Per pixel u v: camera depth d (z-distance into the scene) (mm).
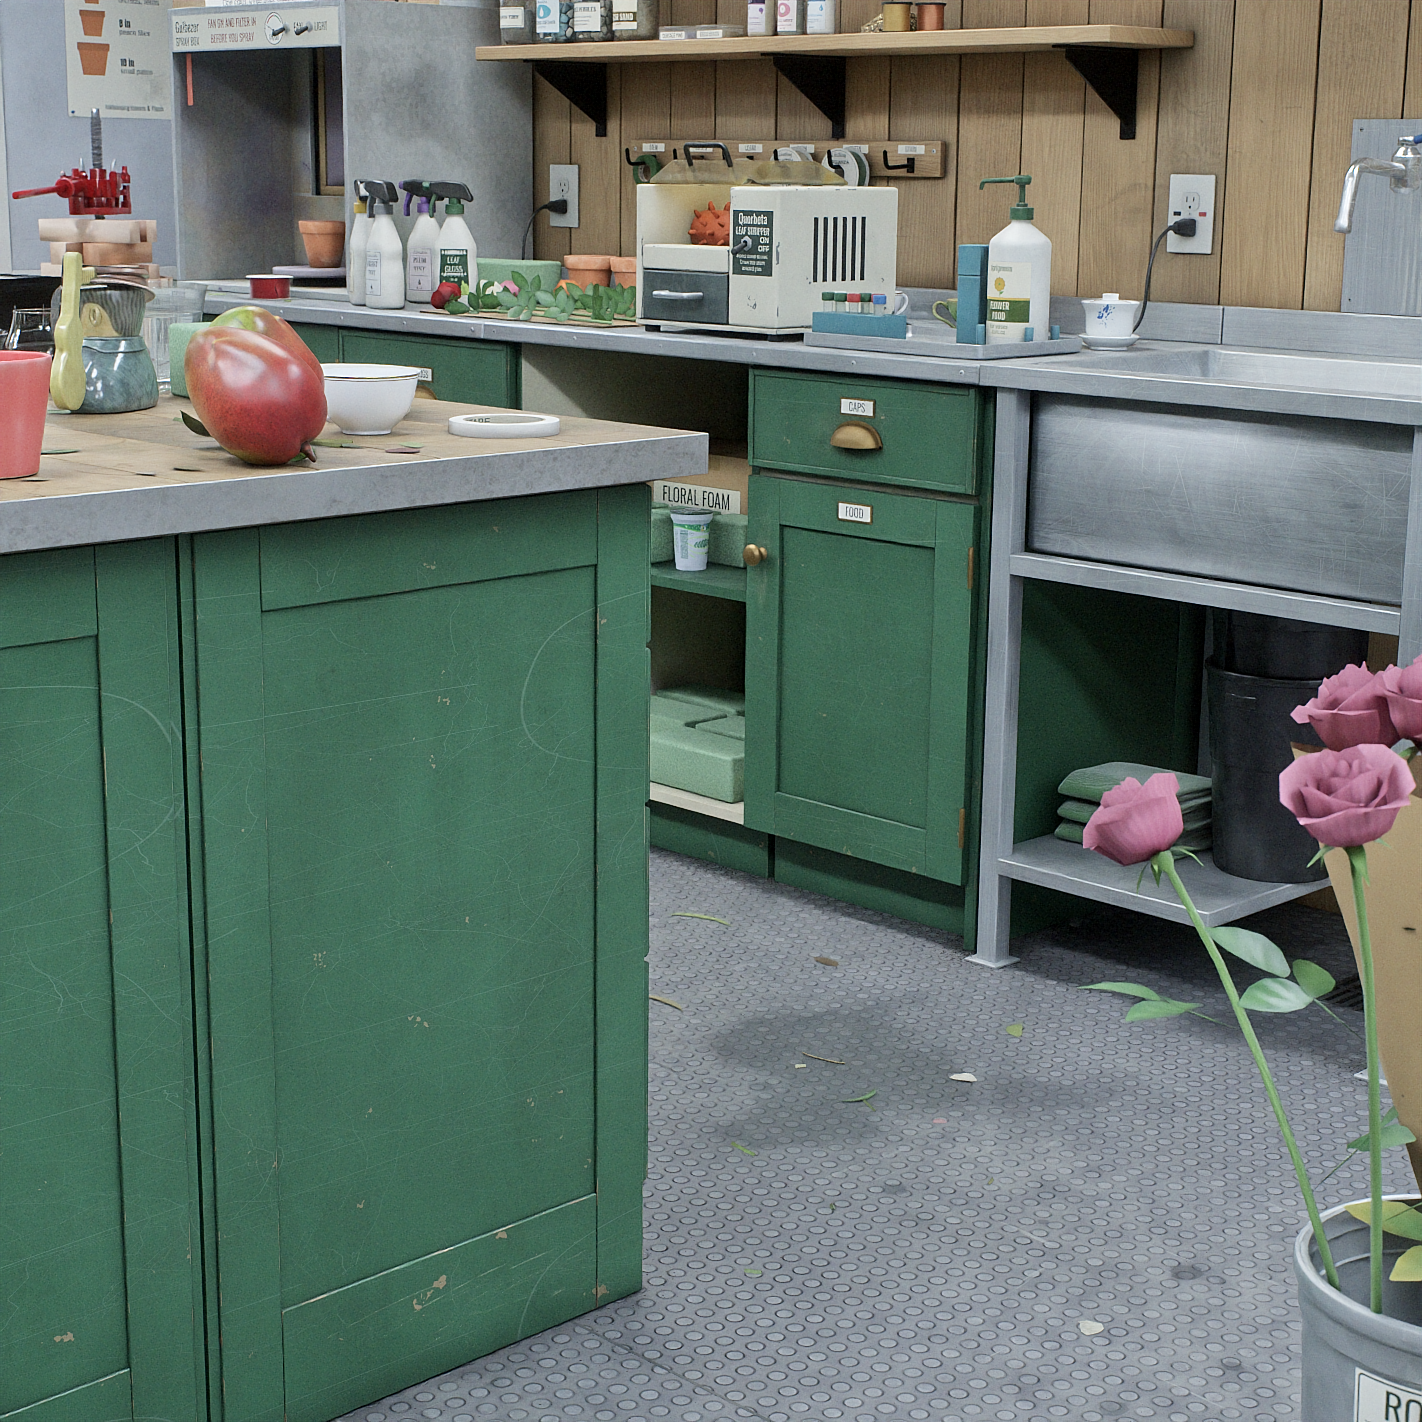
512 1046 2414
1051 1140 3010
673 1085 3174
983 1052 3304
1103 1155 2967
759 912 3905
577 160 4927
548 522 2330
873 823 3802
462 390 4355
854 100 4391
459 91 4844
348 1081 2275
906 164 4287
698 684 4641
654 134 4763
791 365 3749
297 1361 2282
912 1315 2551
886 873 3893
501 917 2376
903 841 3763
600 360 4387
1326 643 3418
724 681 4745
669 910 3910
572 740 2403
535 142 5006
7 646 1953
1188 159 3919
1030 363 3512
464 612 2281
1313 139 3763
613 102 4829
